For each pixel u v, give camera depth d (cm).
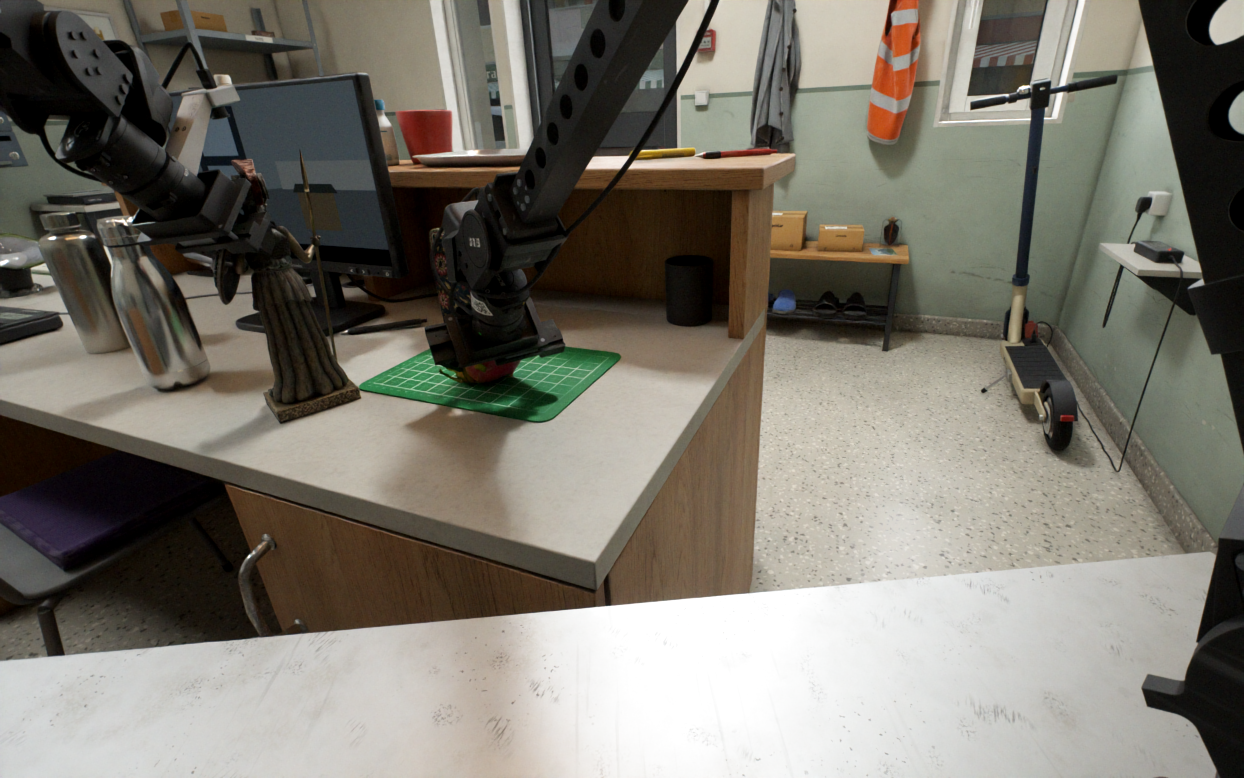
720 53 282.1
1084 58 231.6
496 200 48.7
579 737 31.7
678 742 31.2
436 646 37.6
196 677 36.2
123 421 69.9
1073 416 175.7
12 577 88.8
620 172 43.9
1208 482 141.9
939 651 35.8
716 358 80.9
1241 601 17.3
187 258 142.7
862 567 145.1
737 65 281.3
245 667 36.7
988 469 182.0
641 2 31.5
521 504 51.5
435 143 111.6
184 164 56.4
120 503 102.3
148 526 97.7
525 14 328.1
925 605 39.1
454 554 51.1
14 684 36.2
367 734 32.3
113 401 75.4
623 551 50.0
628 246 106.5
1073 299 254.7
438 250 91.0
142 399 75.7
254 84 88.1
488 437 62.9
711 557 84.8
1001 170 256.5
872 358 266.9
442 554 51.8
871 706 32.7
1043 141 246.8
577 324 96.8
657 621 38.8
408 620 58.6
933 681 33.9
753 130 278.0
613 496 52.1
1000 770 29.3
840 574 143.2
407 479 55.9
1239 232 16.2
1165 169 185.5
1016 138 250.0
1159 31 16.4
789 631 37.6
